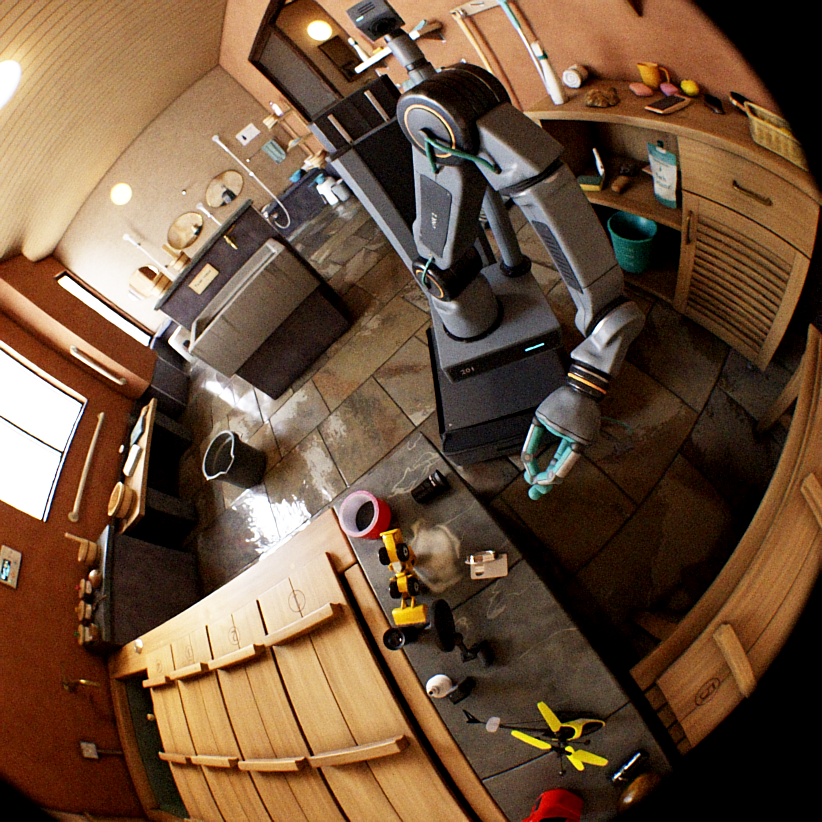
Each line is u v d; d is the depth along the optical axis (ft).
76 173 6.527
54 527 4.093
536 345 2.003
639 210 1.883
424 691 1.115
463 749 0.746
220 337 5.336
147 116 7.699
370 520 1.977
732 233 0.886
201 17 3.942
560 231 0.772
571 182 0.674
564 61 1.742
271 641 1.674
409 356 4.900
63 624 2.833
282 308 5.491
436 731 0.902
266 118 10.175
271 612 1.941
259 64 6.781
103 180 8.979
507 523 2.753
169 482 7.783
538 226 0.882
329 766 0.937
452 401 3.043
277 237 6.081
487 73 0.622
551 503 2.556
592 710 0.527
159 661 2.249
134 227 10.671
